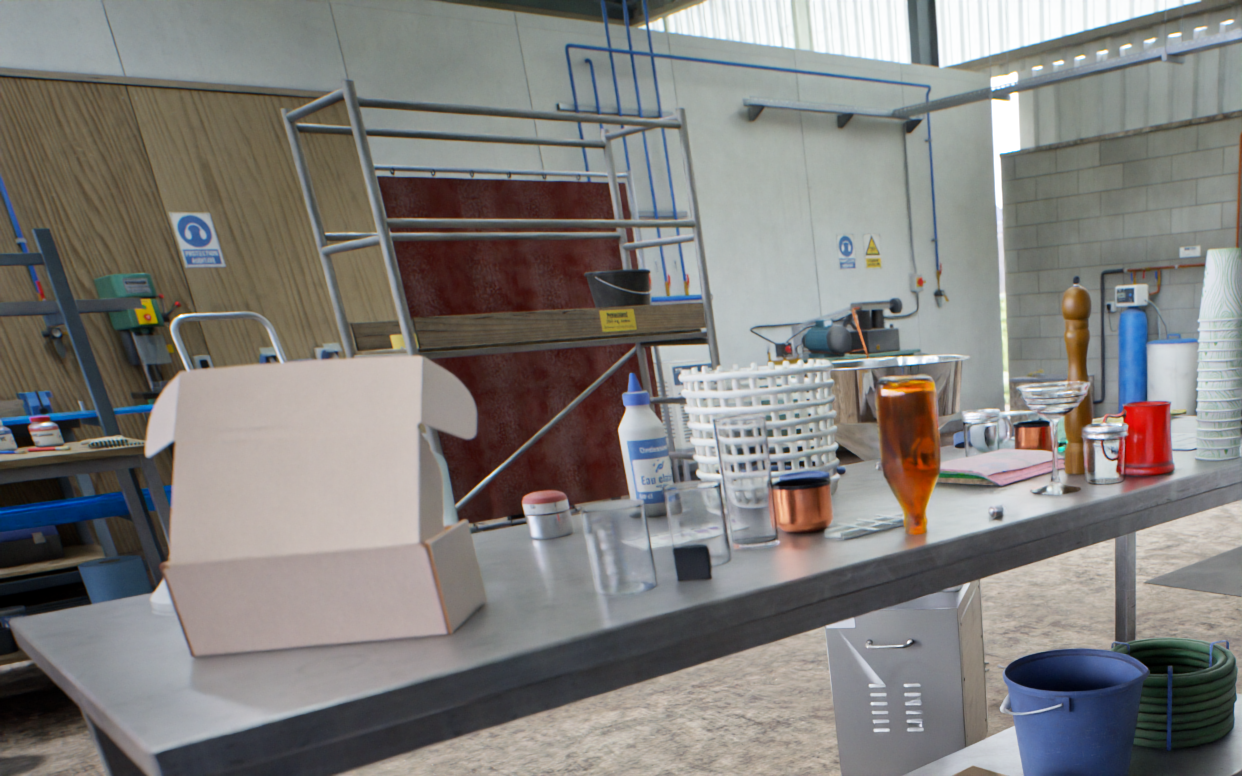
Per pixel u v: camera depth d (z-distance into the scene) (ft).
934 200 32.568
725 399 5.263
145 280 18.796
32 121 18.560
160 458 20.896
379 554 3.528
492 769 10.551
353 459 3.587
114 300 14.038
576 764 10.544
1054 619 14.265
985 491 5.740
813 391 5.378
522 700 3.561
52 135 18.776
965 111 32.845
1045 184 33.365
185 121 19.986
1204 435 6.255
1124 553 9.080
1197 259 30.779
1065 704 6.726
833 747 10.562
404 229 15.421
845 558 4.410
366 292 22.694
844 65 29.533
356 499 3.555
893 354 30.334
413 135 14.401
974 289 34.792
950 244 33.650
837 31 38.237
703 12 42.479
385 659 3.428
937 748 8.811
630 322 15.123
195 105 20.033
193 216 20.383
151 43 19.452
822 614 4.373
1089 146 31.940
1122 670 7.368
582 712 11.946
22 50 18.320
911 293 33.017
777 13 39.877
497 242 16.323
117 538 20.716
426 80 22.619
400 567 3.552
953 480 6.017
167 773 2.820
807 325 29.415
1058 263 33.959
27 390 19.318
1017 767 7.768
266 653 3.578
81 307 13.826
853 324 30.681
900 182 31.761
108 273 19.722
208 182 20.429
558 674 3.524
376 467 3.586
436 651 3.479
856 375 7.532
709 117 27.165
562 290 17.175
